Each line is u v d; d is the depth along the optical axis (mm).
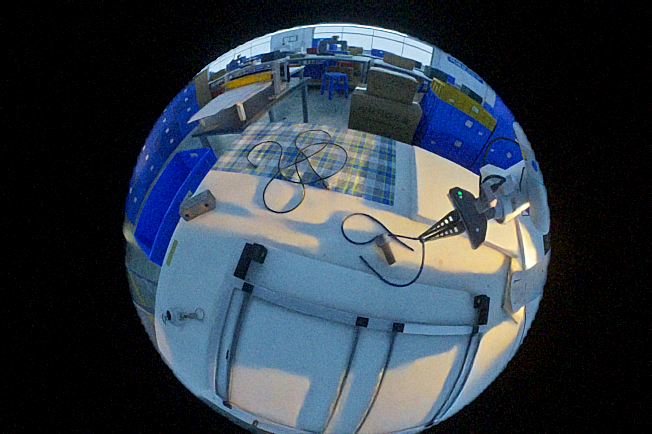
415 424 170
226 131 698
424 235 326
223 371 229
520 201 188
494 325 298
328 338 289
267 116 1957
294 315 304
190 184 576
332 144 522
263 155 491
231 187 434
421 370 258
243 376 234
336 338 290
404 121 1213
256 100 838
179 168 718
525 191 173
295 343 281
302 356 270
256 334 280
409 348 282
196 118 545
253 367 248
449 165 500
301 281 332
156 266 999
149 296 842
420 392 231
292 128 559
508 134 721
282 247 371
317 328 296
